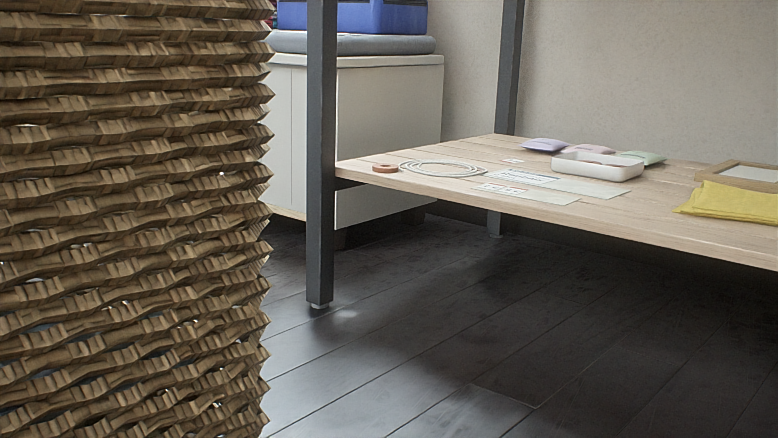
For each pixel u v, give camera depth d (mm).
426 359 1071
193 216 470
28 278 403
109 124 415
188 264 482
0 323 390
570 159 1270
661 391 999
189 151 467
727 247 823
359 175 1169
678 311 1287
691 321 1244
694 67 1415
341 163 1225
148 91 626
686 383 1024
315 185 1185
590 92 1561
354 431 877
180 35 438
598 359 1091
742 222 927
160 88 441
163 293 476
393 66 1550
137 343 467
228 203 497
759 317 1272
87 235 420
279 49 1490
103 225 427
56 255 411
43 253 402
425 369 1040
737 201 994
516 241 1675
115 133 414
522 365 1062
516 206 991
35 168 389
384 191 1609
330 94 1153
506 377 1024
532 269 1486
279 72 1527
